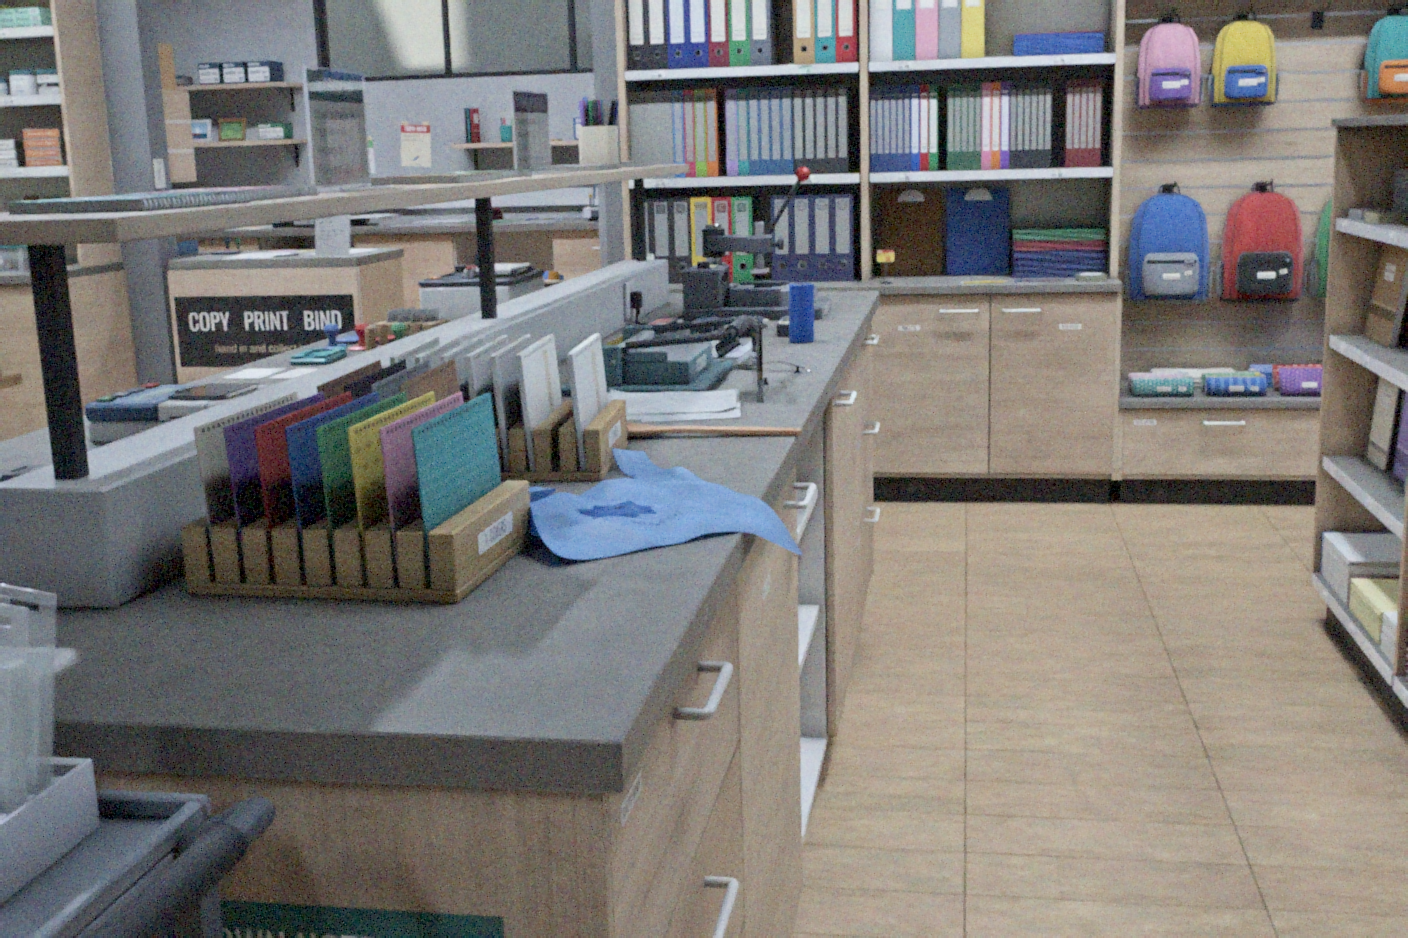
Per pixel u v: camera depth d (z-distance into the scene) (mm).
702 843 1536
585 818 1113
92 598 1427
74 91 6121
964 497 5659
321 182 2014
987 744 3387
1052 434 5497
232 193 1600
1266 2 5502
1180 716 3515
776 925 2156
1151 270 5591
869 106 5636
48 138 6170
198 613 1408
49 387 1431
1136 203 5722
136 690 1206
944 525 5321
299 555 1440
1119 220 5745
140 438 1654
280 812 1155
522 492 1593
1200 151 5646
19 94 6135
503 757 1092
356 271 6339
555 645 1287
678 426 2199
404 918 1155
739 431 2179
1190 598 4402
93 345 6244
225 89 9470
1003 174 5493
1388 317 3758
